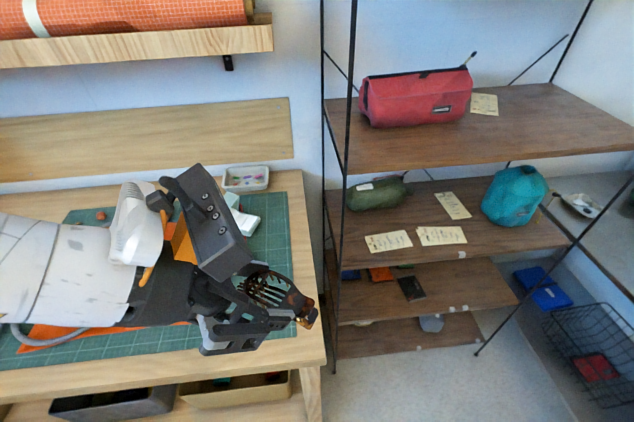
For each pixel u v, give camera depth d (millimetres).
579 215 948
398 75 636
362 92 678
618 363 1089
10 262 177
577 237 883
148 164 909
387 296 1069
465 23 735
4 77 713
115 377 530
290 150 927
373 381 1280
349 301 1059
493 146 604
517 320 1218
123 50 487
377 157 588
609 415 976
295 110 844
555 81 865
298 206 844
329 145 933
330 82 800
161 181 195
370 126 680
